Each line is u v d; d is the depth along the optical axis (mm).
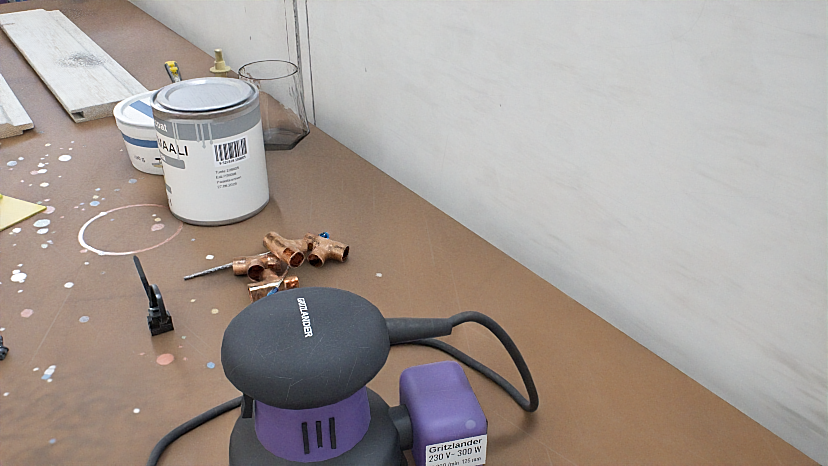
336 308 448
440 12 798
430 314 678
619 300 697
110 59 1271
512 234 805
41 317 674
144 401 582
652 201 630
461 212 874
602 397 585
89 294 705
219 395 587
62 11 1602
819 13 473
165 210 845
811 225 518
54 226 814
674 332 652
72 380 602
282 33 1140
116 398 584
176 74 1230
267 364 412
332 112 1076
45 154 975
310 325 431
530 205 765
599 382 600
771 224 544
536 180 747
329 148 991
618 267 686
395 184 901
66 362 621
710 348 623
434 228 811
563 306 689
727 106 546
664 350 668
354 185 899
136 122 883
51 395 587
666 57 578
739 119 541
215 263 751
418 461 486
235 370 419
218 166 779
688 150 585
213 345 640
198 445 543
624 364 619
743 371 602
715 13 533
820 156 499
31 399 583
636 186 640
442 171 883
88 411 572
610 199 670
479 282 722
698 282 614
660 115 598
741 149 547
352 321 439
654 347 677
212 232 803
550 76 688
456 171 859
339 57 1012
